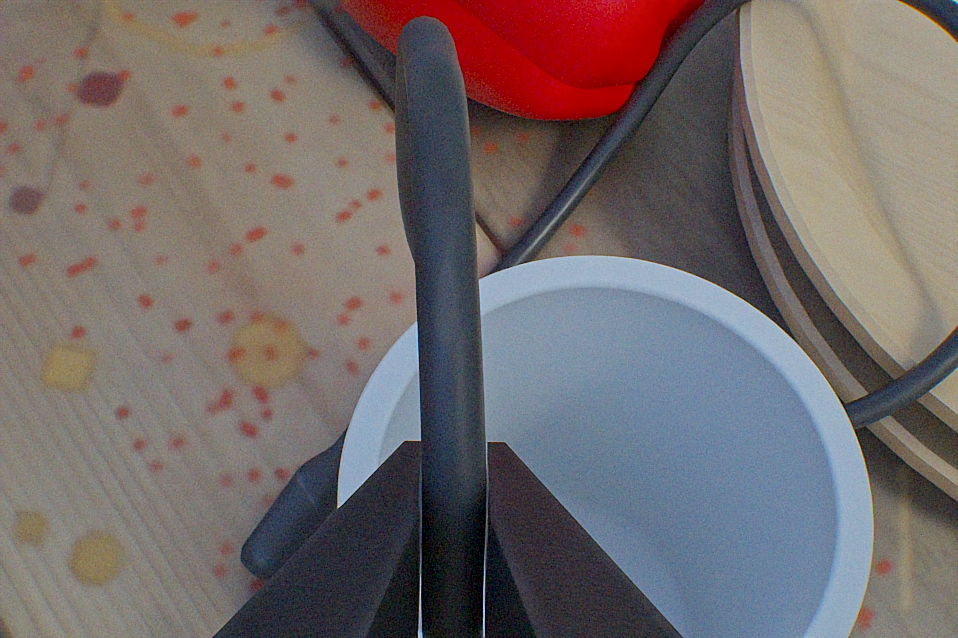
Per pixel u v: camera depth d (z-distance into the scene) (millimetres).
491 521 109
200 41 349
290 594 97
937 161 307
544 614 95
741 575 247
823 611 192
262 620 94
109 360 313
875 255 284
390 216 332
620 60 303
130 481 302
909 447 291
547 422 258
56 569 293
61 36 348
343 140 340
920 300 282
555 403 250
